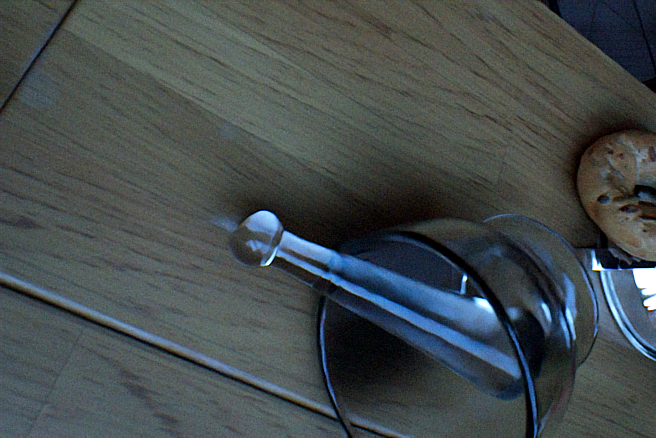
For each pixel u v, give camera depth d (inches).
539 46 18.41
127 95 12.14
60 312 10.76
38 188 11.01
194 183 12.41
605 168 17.10
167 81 12.60
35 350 10.45
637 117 19.99
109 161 11.71
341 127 14.40
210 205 12.47
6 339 10.29
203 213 12.37
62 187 11.21
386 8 15.84
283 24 14.24
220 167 12.75
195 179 12.44
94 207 11.40
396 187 14.79
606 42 72.91
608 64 19.85
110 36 12.23
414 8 16.31
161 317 11.55
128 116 12.06
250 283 12.53
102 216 11.43
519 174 16.87
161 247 11.83
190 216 12.23
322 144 14.05
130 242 11.57
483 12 17.56
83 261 11.11
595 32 72.30
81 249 11.14
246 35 13.71
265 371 12.29
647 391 17.46
